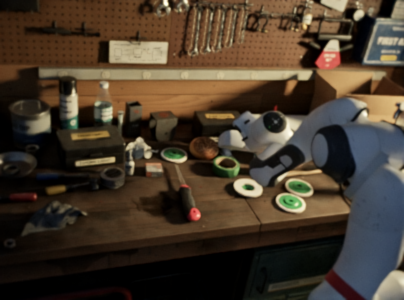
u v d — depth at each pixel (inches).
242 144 55.21
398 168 35.24
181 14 67.22
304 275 73.21
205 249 55.87
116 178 56.45
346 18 77.15
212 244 55.82
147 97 72.59
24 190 54.99
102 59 66.84
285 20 73.48
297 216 57.71
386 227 31.98
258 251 66.53
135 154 65.22
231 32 70.47
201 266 98.24
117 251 51.22
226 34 71.33
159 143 69.74
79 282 59.28
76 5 61.69
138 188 58.50
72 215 50.18
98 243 48.61
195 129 72.02
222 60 73.52
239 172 65.33
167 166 64.17
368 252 32.88
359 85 81.45
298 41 76.39
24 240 47.50
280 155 43.88
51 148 64.29
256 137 50.18
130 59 67.46
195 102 76.04
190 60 71.63
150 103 73.34
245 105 79.75
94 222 51.49
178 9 65.43
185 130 74.79
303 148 41.83
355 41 79.97
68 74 65.24
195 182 61.50
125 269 91.50
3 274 47.60
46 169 59.53
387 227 31.97
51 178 57.03
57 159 61.99
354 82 81.10
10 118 66.96
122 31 65.64
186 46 70.16
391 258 32.79
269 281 70.87
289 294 74.80
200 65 72.68
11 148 62.90
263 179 48.21
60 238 48.48
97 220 51.87
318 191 63.63
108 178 56.22
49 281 58.57
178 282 94.08
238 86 77.20
